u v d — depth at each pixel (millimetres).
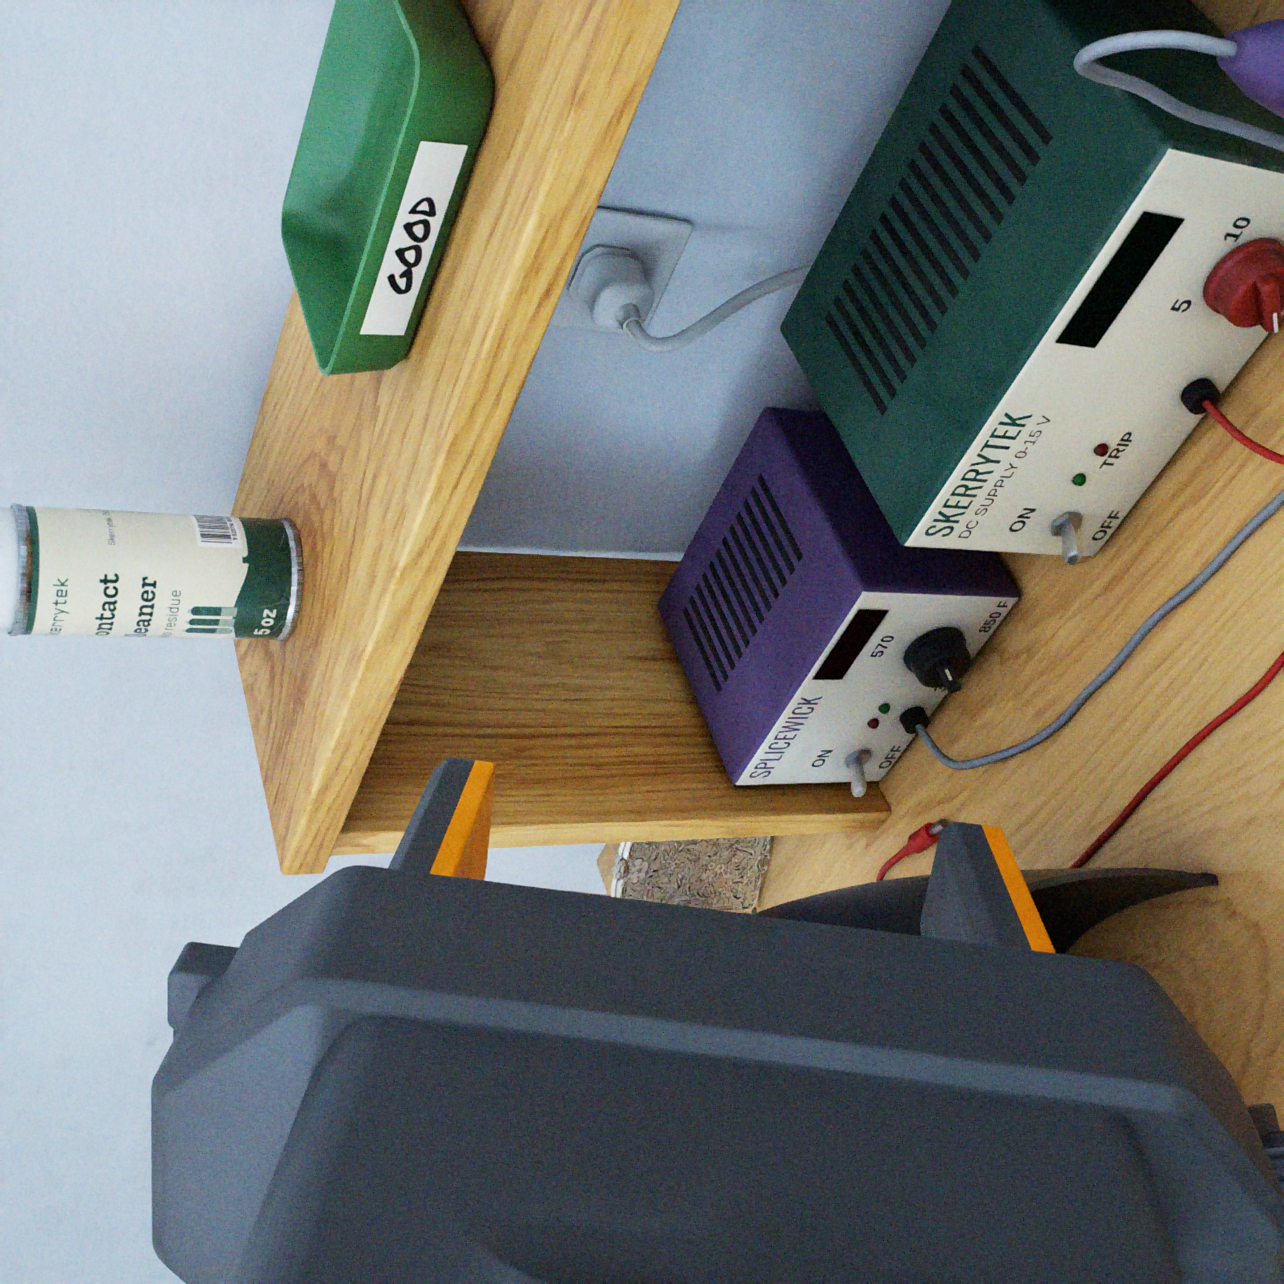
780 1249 140
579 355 833
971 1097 162
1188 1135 163
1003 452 658
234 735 983
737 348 864
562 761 812
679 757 845
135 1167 1385
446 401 555
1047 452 667
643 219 773
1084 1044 168
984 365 640
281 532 707
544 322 527
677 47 713
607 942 175
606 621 897
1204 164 569
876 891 562
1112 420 664
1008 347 628
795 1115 156
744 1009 167
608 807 803
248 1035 164
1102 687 739
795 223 810
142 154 674
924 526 680
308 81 672
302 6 647
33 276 702
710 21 708
